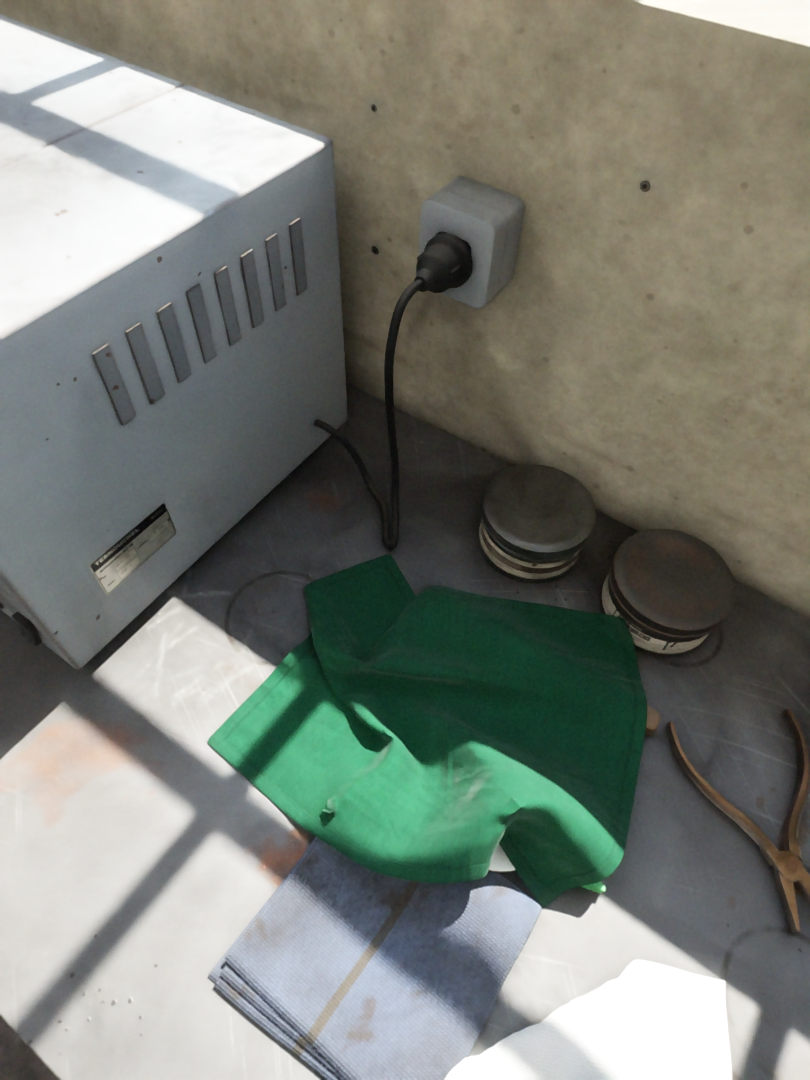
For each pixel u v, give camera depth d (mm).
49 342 388
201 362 499
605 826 482
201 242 445
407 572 641
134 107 523
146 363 454
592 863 465
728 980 460
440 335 674
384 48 512
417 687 572
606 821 489
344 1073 418
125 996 443
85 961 453
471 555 655
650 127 444
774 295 470
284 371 591
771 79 392
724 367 526
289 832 504
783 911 485
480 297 552
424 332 684
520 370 645
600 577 645
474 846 448
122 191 449
